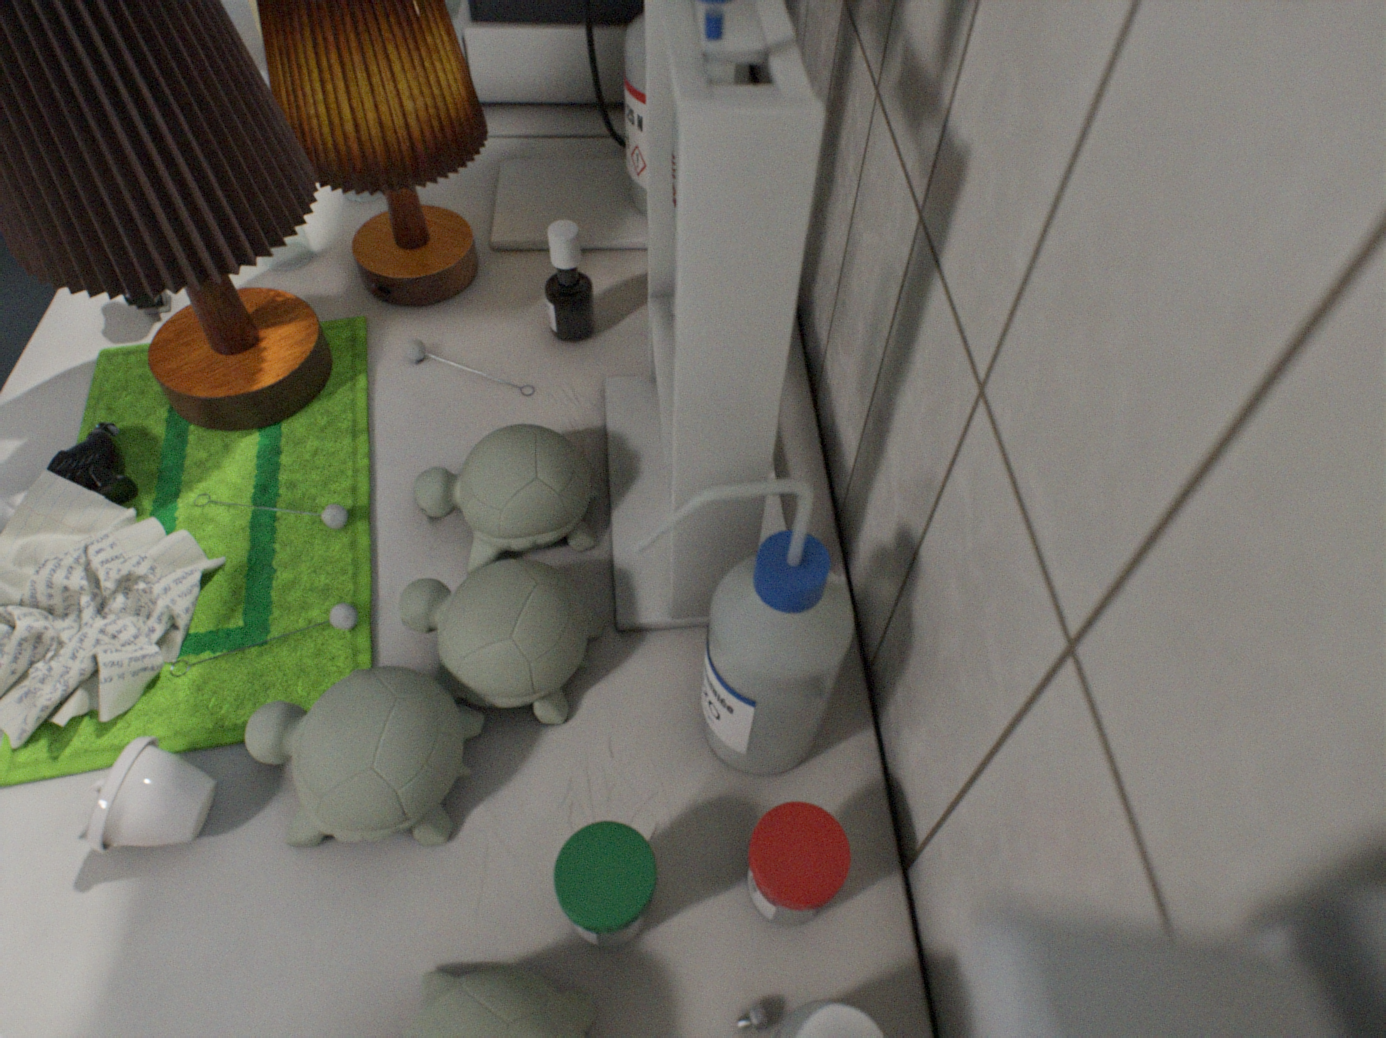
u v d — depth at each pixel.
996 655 0.361
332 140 0.608
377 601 0.576
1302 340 0.191
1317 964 0.108
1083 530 0.287
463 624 0.504
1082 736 0.292
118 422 0.653
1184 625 0.235
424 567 0.593
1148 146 0.245
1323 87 0.183
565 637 0.513
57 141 0.454
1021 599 0.336
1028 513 0.328
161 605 0.525
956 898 0.416
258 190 0.532
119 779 0.444
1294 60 0.191
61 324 0.719
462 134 0.648
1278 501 0.199
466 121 0.650
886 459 0.513
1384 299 0.170
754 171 0.320
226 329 0.631
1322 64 0.183
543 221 0.804
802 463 0.660
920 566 0.456
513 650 0.497
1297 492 0.193
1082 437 0.286
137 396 0.669
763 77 0.941
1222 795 0.221
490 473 0.568
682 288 0.358
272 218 0.536
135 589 0.540
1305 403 0.190
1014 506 0.340
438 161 0.641
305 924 0.460
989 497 0.364
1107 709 0.275
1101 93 0.269
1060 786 0.308
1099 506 0.277
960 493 0.396
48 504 0.577
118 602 0.546
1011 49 0.331
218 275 0.527
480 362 0.711
